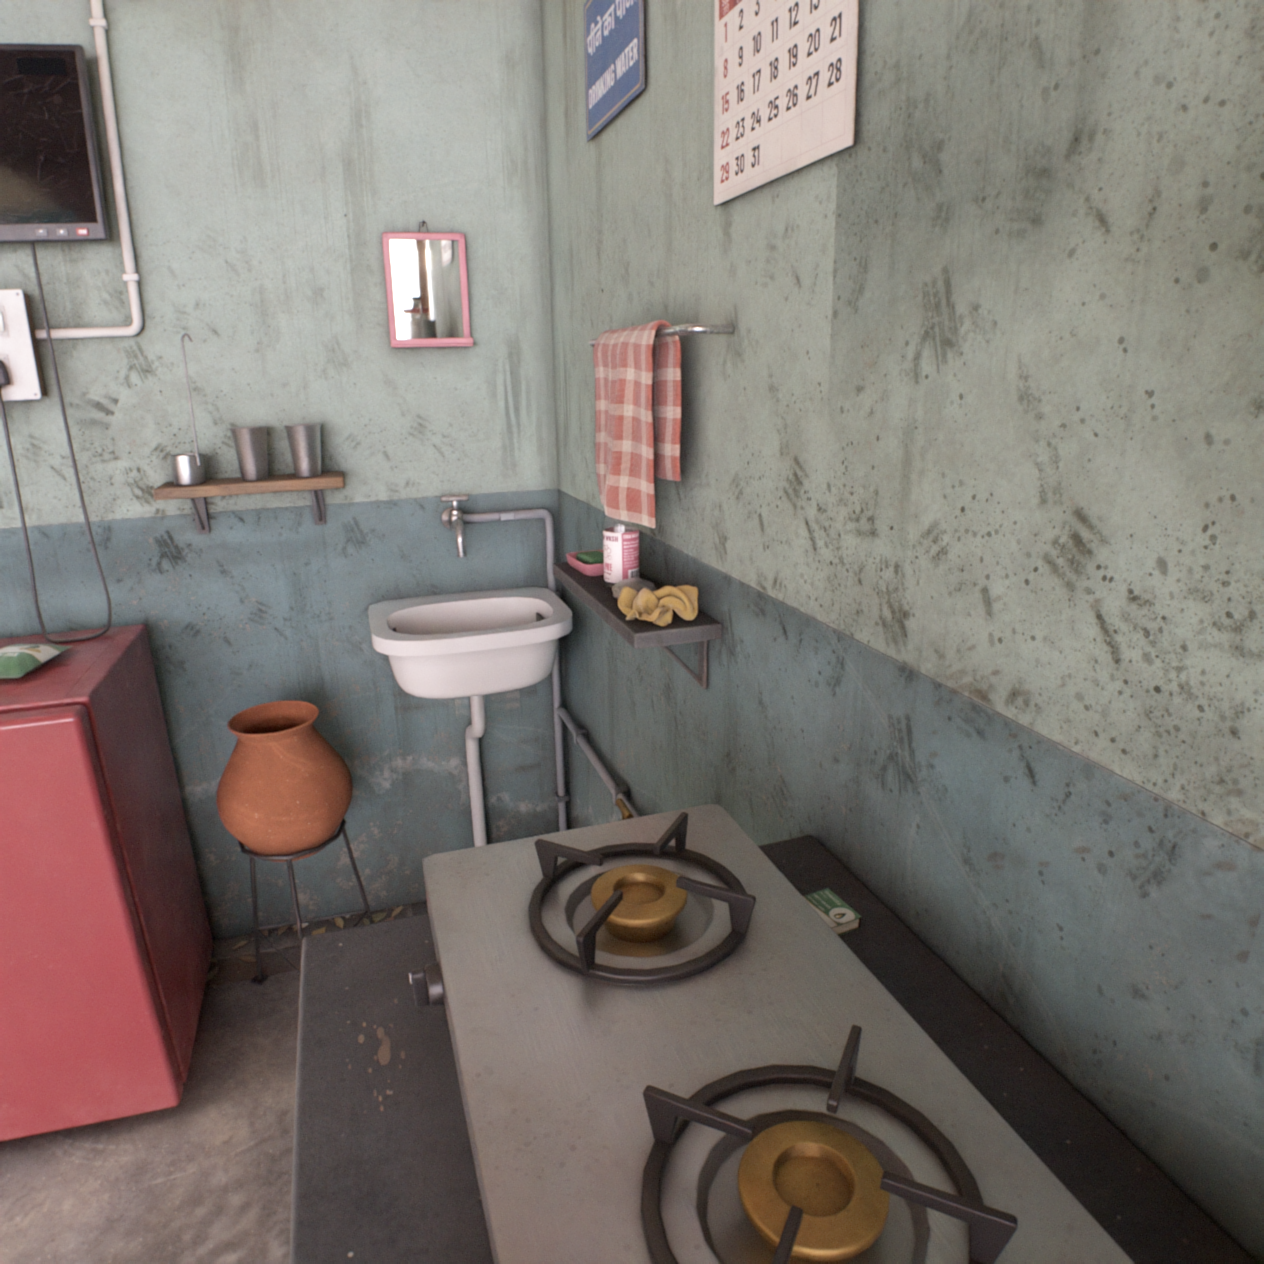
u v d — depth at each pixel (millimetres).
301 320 1671
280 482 1628
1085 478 537
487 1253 484
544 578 1997
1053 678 584
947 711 700
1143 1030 534
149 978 1395
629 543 1284
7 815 1229
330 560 1826
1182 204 447
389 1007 688
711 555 1140
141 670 1599
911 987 700
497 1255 408
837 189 761
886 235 702
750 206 922
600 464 1328
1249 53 397
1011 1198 424
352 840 2029
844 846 886
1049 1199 421
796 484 900
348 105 1586
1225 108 414
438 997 624
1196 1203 501
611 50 1257
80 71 1371
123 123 1474
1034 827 616
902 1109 475
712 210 1014
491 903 689
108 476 1637
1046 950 615
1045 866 609
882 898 825
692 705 1271
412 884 2116
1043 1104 577
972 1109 480
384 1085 609
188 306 1598
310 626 1852
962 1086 497
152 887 1490
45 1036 1344
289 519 1774
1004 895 655
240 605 1791
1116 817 542
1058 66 511
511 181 1722
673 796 1402
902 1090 496
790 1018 558
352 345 1716
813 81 759
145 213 1529
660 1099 451
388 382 1760
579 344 1640
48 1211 1291
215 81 1502
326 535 1808
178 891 1666
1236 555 444
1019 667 615
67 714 1224
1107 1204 500
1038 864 615
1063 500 557
